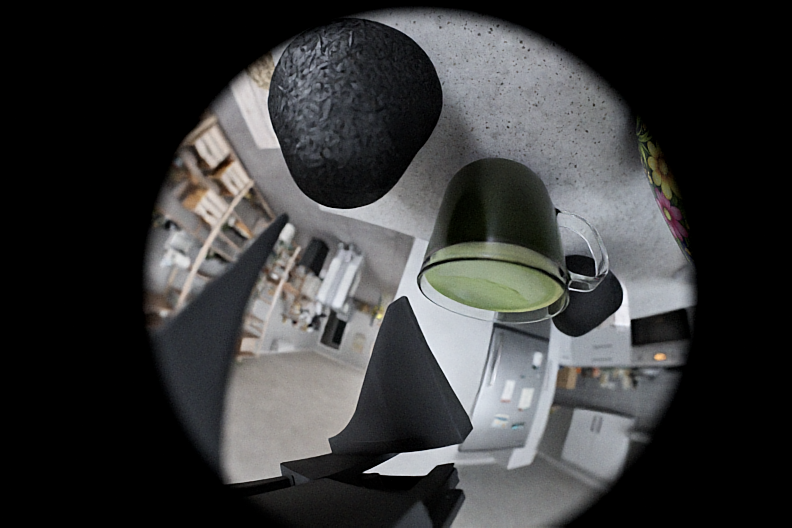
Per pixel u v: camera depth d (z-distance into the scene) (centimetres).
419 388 7.0
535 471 115.0
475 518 58.1
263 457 61.6
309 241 246.9
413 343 7.9
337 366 505.5
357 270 222.9
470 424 6.7
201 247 95.2
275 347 312.5
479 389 114.1
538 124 5.9
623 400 86.6
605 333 118.1
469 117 7.2
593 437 86.9
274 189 134.0
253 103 11.1
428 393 6.7
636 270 10.4
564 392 179.8
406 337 8.2
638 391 73.7
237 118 48.5
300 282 353.8
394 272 272.3
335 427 165.4
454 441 5.4
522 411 111.4
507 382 116.5
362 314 655.0
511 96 5.0
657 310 12.6
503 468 132.4
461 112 7.0
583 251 13.1
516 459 108.1
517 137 7.3
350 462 5.6
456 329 120.8
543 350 131.9
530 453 111.5
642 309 14.8
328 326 707.6
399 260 229.4
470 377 112.2
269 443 79.6
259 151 83.4
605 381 105.4
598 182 6.7
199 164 59.6
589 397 134.4
